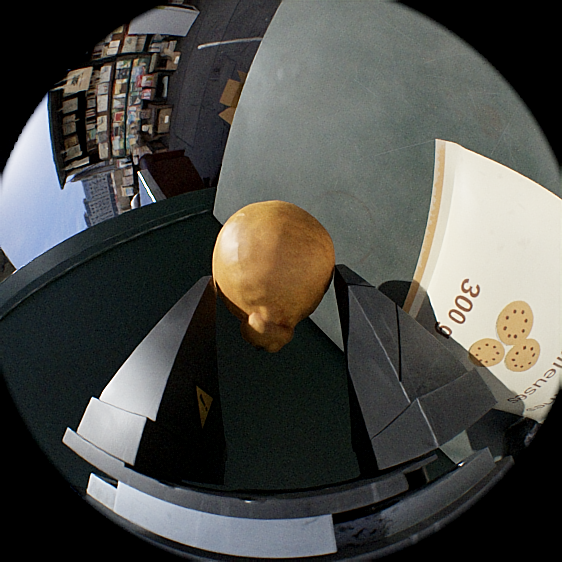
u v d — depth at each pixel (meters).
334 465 0.126
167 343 0.056
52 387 0.065
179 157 1.236
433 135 0.069
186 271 0.207
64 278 0.128
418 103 0.063
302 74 0.095
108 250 0.177
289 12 0.052
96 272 0.155
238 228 0.082
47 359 0.076
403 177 0.097
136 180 3.132
